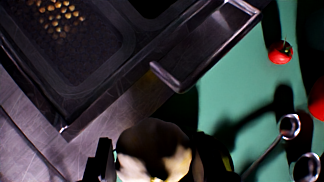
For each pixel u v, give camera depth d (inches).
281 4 13.20
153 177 5.60
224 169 5.62
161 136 6.03
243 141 12.60
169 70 12.09
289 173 12.59
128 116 11.73
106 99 10.61
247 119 12.66
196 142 6.19
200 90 12.30
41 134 11.06
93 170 5.23
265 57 12.92
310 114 13.32
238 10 12.75
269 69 12.94
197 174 6.08
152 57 10.96
